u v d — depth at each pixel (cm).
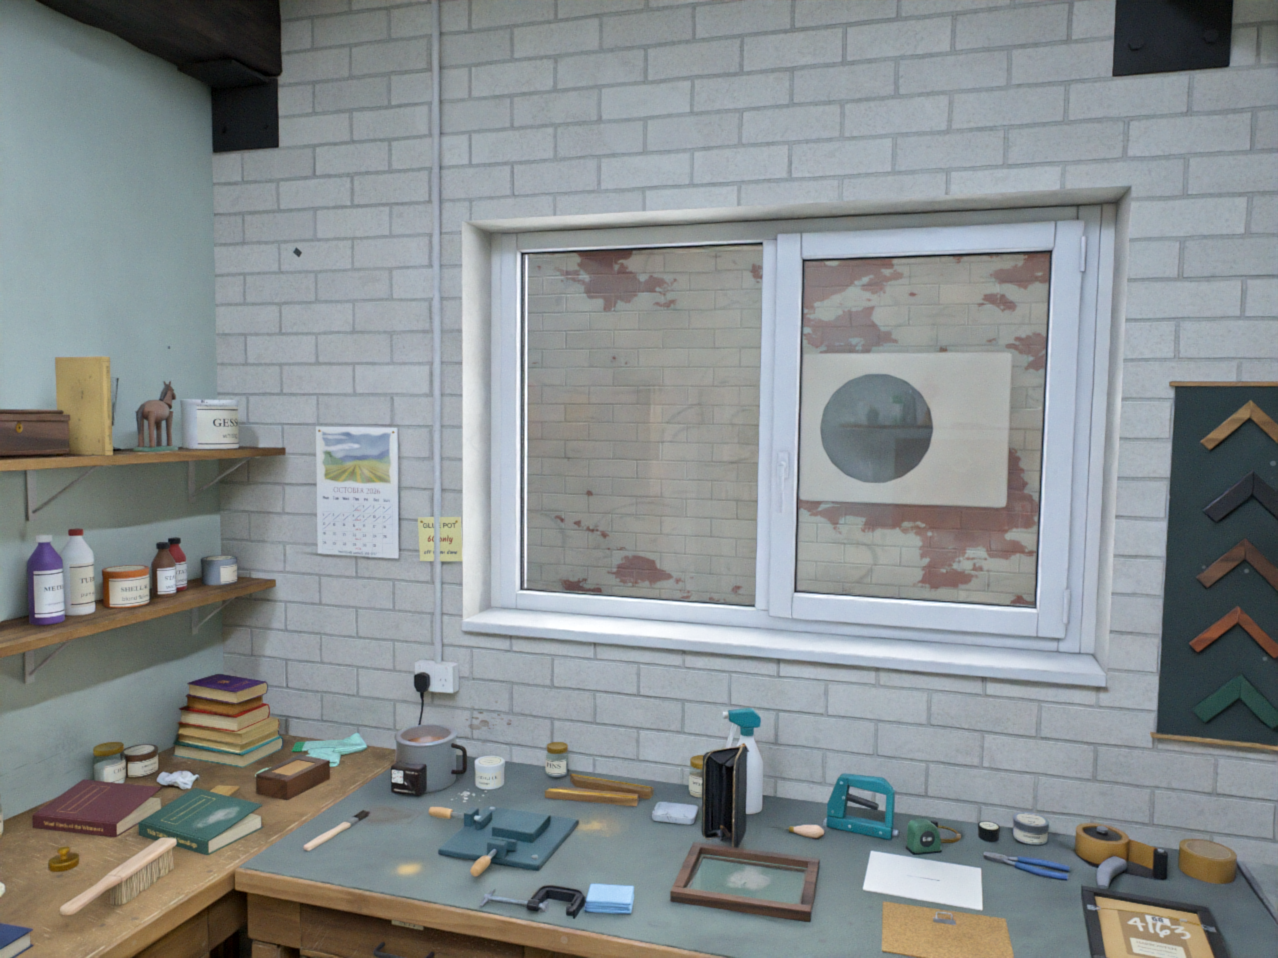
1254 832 203.1
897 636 238.6
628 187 234.3
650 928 172.8
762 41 222.3
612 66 233.4
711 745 237.9
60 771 228.9
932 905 182.1
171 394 240.4
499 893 184.7
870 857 201.2
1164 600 203.5
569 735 249.3
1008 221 224.3
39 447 197.2
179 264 259.6
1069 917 178.4
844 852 203.8
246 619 277.5
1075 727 212.3
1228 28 193.3
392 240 254.7
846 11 216.2
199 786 235.1
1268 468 196.1
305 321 264.5
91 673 236.5
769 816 221.7
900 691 223.2
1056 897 185.8
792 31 220.1
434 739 242.8
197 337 266.8
